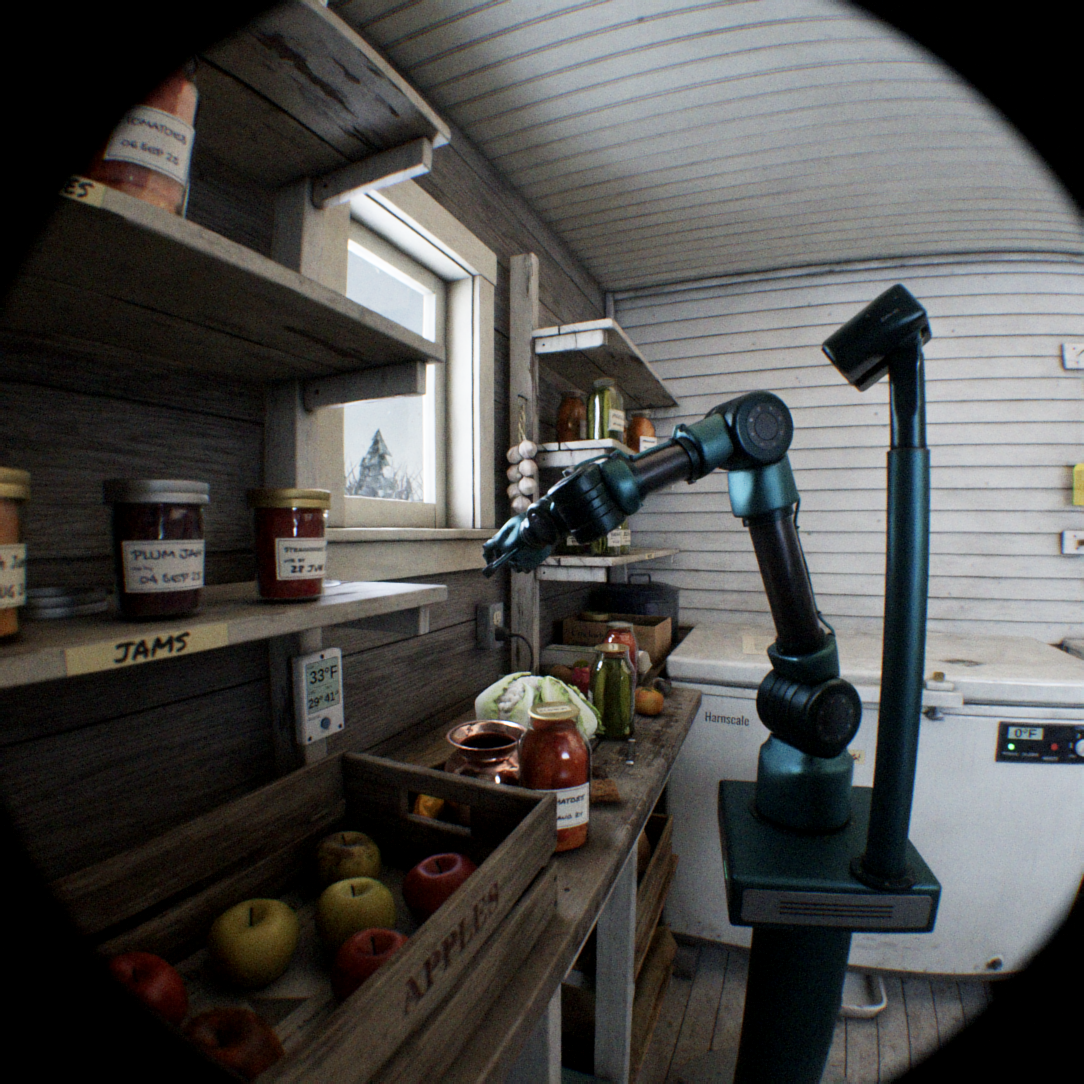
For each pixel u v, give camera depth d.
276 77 0.477
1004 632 1.687
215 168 0.623
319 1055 0.235
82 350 0.501
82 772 0.505
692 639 1.656
